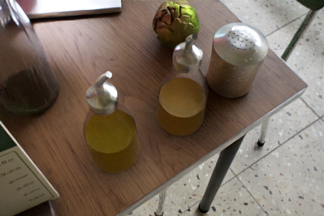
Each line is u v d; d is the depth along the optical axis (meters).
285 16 1.601
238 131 0.497
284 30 1.562
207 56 0.557
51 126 0.494
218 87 0.509
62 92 0.520
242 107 0.515
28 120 0.498
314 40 1.539
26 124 0.495
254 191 1.220
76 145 0.481
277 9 1.620
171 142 0.487
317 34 1.556
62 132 0.490
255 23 1.578
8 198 0.377
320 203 1.205
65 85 0.526
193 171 1.249
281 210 1.191
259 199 1.207
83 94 0.519
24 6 0.580
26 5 0.581
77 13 0.584
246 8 1.619
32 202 0.413
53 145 0.481
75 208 0.442
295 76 0.543
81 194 0.450
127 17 0.591
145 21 0.588
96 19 0.588
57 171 0.464
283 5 1.633
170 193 1.210
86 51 0.556
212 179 0.918
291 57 1.493
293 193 1.219
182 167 0.470
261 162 1.270
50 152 0.476
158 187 0.457
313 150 1.296
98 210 0.441
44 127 0.493
